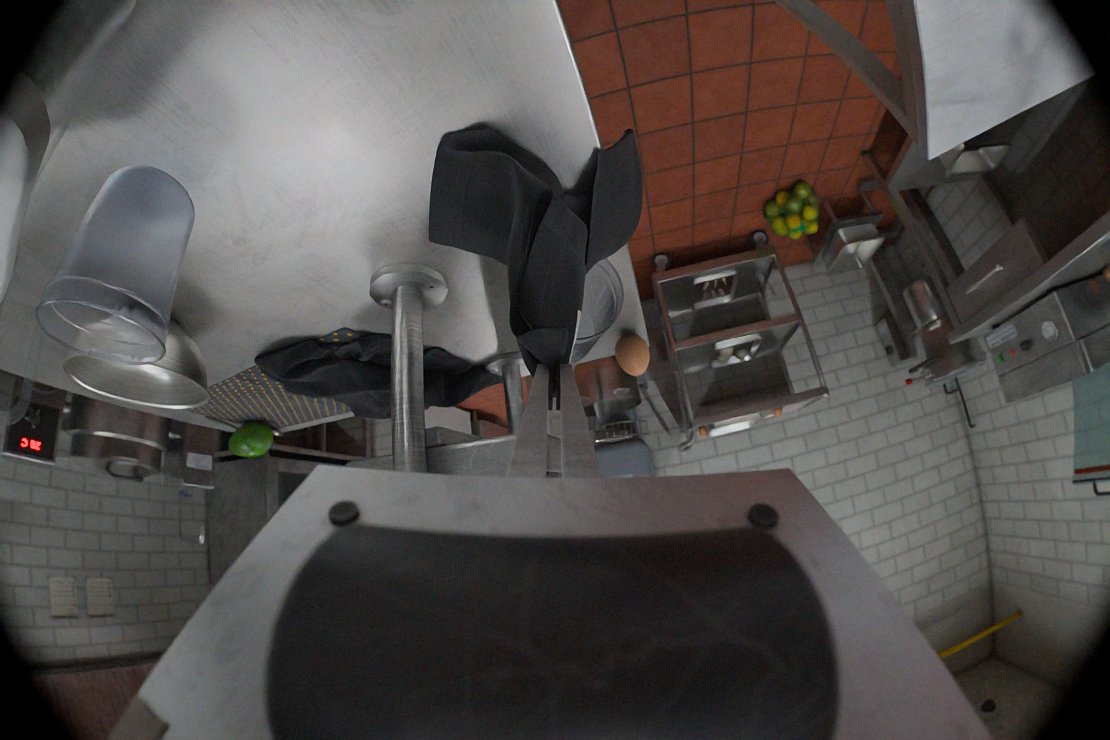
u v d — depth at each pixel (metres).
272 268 0.258
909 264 1.791
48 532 0.785
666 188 1.420
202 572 1.585
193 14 0.082
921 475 1.529
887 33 0.695
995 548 1.182
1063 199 0.618
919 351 1.369
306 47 0.120
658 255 1.845
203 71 0.108
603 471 1.617
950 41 0.120
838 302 1.946
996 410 1.226
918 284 1.347
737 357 1.838
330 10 0.108
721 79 0.949
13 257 0.062
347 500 0.066
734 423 1.567
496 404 4.132
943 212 1.364
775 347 1.914
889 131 1.082
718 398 2.027
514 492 0.074
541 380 0.178
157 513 1.434
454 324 0.404
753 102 1.027
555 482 0.077
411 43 0.134
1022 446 1.041
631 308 0.428
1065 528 0.718
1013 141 0.766
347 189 0.208
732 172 1.349
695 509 0.068
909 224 1.063
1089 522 0.587
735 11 0.730
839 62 0.837
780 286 2.086
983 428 1.334
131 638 1.000
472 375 0.522
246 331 0.334
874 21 0.670
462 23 0.130
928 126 0.192
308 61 0.127
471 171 0.212
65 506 0.916
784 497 0.069
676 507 0.069
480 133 0.187
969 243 1.237
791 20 0.731
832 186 1.425
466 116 0.179
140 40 0.077
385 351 0.430
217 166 0.160
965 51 0.122
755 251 1.670
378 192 0.217
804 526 0.060
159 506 1.459
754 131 1.148
